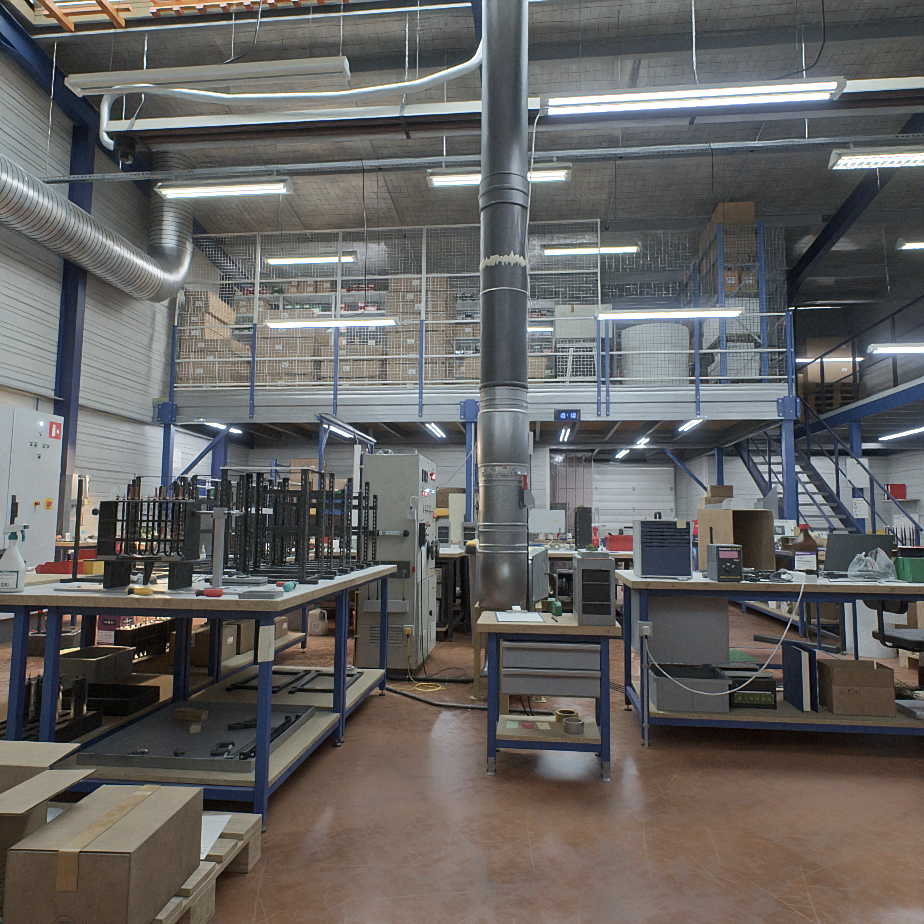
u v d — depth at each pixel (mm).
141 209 9976
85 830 1675
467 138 9380
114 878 1562
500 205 3788
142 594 2572
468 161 7258
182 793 1911
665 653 3638
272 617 2539
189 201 9897
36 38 7532
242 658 4732
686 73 8127
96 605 2547
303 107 8817
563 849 2354
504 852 2328
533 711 4017
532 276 13397
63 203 7277
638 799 2788
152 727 3128
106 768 2619
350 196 10811
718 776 3051
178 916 1750
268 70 3489
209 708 3431
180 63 8163
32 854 1574
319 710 3527
